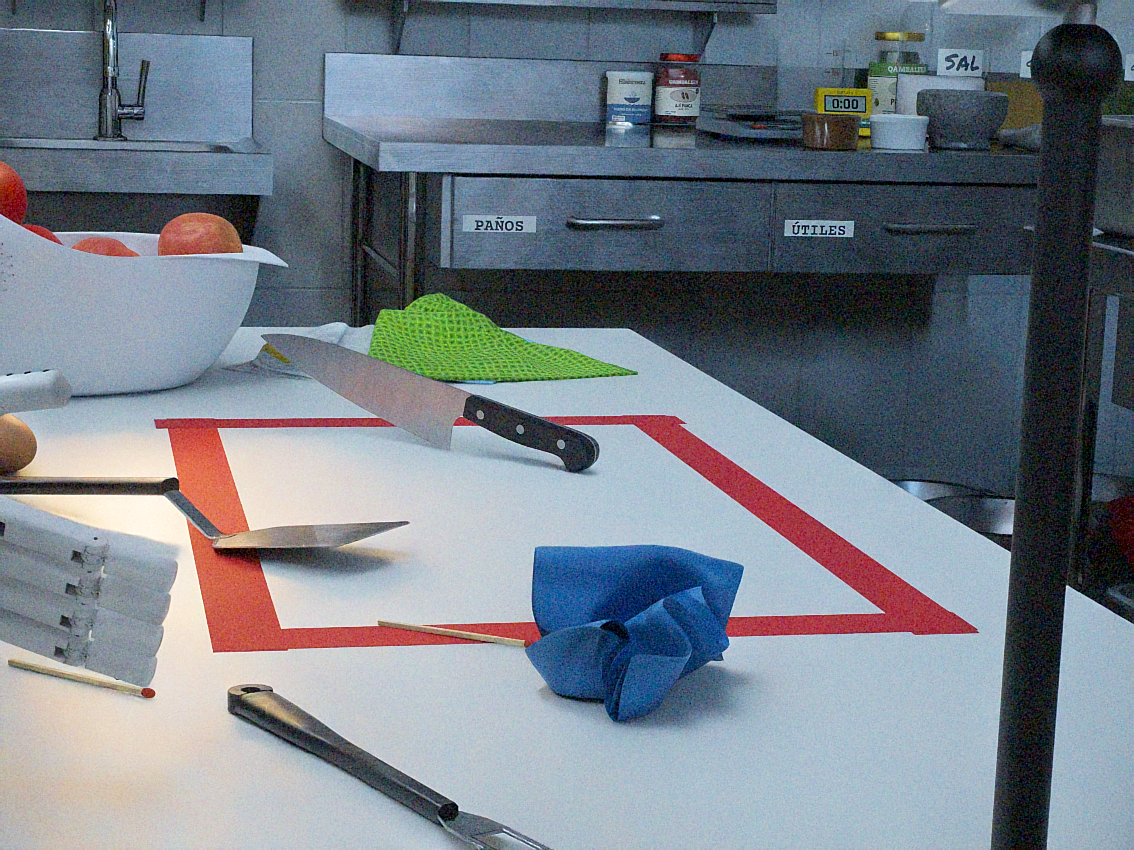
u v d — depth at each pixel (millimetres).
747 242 3068
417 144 2933
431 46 3641
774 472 1692
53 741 1023
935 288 3904
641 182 3021
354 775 990
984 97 3178
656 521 1513
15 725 1044
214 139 3578
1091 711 1124
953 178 3100
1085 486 1983
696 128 3416
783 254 3082
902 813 968
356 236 3575
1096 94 681
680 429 1855
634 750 1038
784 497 1603
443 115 3625
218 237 1975
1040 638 713
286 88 3605
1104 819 970
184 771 989
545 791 979
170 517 1475
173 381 1948
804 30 3770
